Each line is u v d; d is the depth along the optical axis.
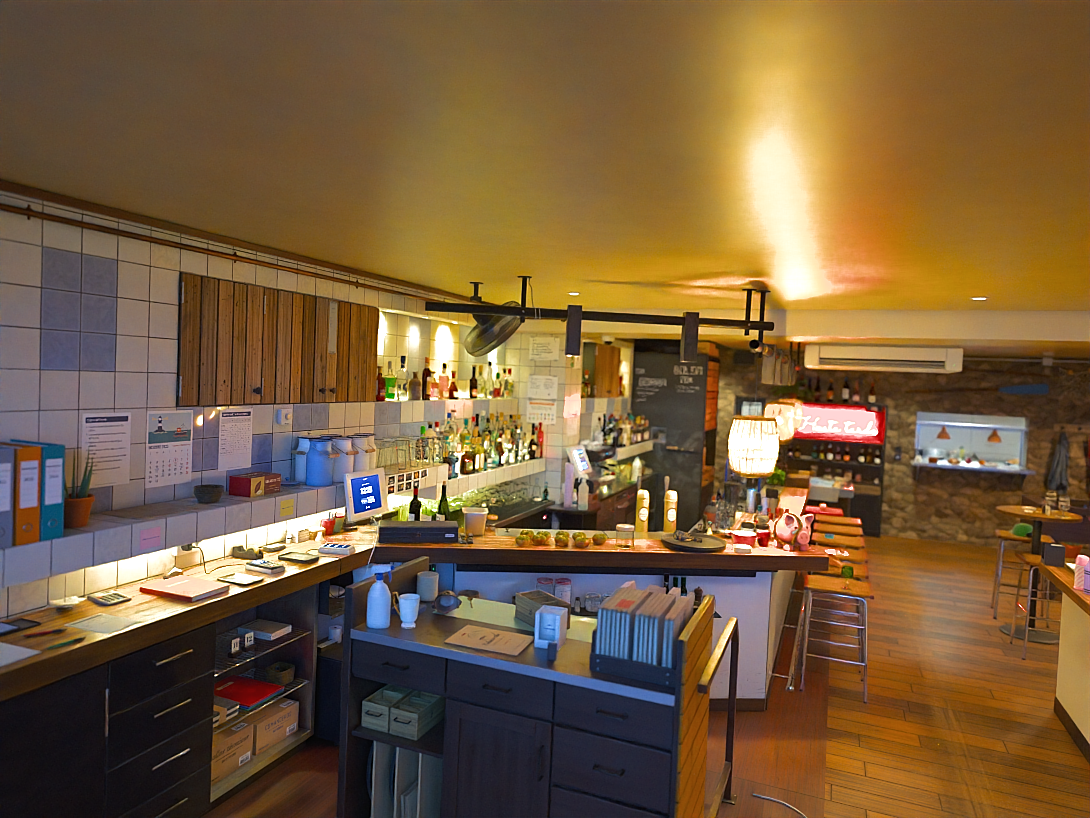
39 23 1.332
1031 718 4.646
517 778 2.681
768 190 2.226
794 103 1.538
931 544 9.838
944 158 1.857
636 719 2.500
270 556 3.864
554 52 1.346
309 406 4.088
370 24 1.271
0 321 2.577
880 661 5.490
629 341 8.875
